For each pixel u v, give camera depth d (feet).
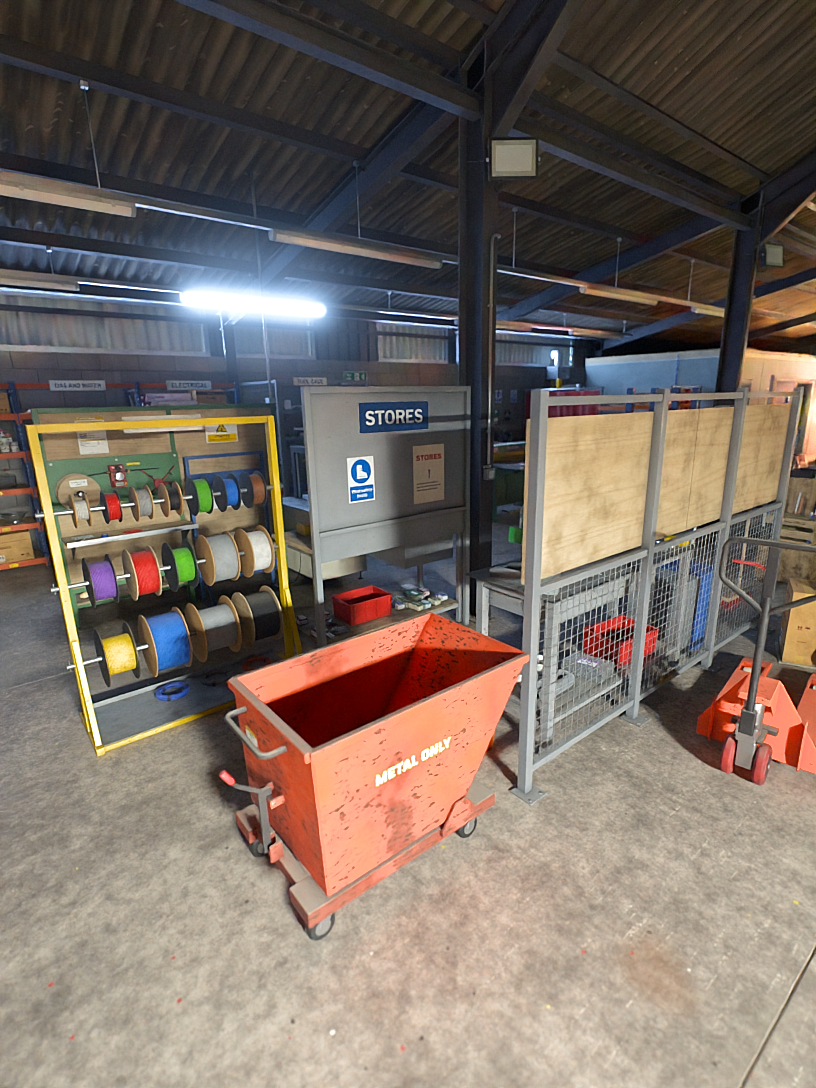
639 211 22.818
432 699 6.505
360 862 6.306
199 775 9.285
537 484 7.354
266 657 12.993
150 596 17.941
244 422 11.085
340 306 24.173
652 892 6.937
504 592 9.536
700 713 10.781
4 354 20.530
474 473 14.704
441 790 6.979
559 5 10.626
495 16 11.515
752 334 48.253
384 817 6.413
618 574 9.799
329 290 26.054
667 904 6.770
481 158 12.676
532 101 14.138
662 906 6.745
